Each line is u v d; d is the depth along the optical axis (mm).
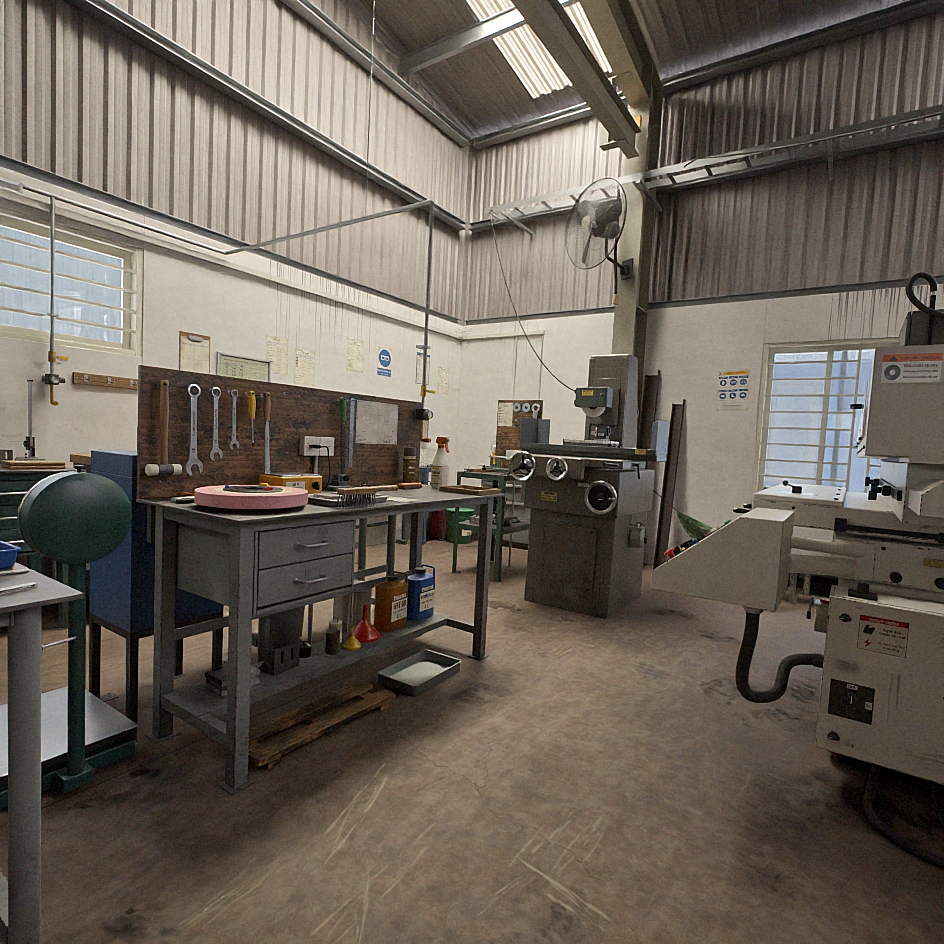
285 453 2392
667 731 2206
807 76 4706
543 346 6006
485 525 2796
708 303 5123
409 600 2875
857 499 2397
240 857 1444
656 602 4061
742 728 2262
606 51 4504
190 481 2056
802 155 4322
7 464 2763
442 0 4870
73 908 1268
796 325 4676
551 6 3584
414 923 1275
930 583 1852
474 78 5744
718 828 1652
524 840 1560
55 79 3295
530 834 1585
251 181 4377
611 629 3406
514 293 6351
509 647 3020
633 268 5077
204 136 4054
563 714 2301
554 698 2442
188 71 3890
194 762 1841
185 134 3944
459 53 5423
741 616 3822
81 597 1006
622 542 3736
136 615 2006
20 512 1523
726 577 1761
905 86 4348
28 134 3209
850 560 1942
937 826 1712
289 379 4650
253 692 2005
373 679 2537
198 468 2030
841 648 1829
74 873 1366
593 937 1263
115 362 3552
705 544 1794
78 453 3423
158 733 1956
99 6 3384
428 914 1301
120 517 1665
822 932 1309
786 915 1352
